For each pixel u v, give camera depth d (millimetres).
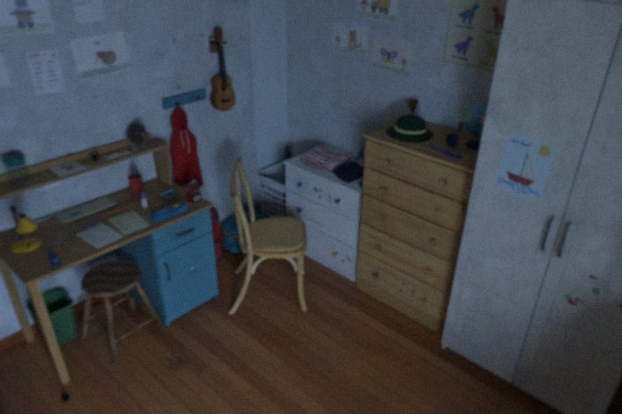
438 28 2846
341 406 2591
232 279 3493
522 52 2023
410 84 3102
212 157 3545
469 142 2776
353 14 3200
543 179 2153
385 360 2871
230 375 2753
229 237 3688
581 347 2319
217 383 2704
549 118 2044
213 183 3638
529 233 2289
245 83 3530
